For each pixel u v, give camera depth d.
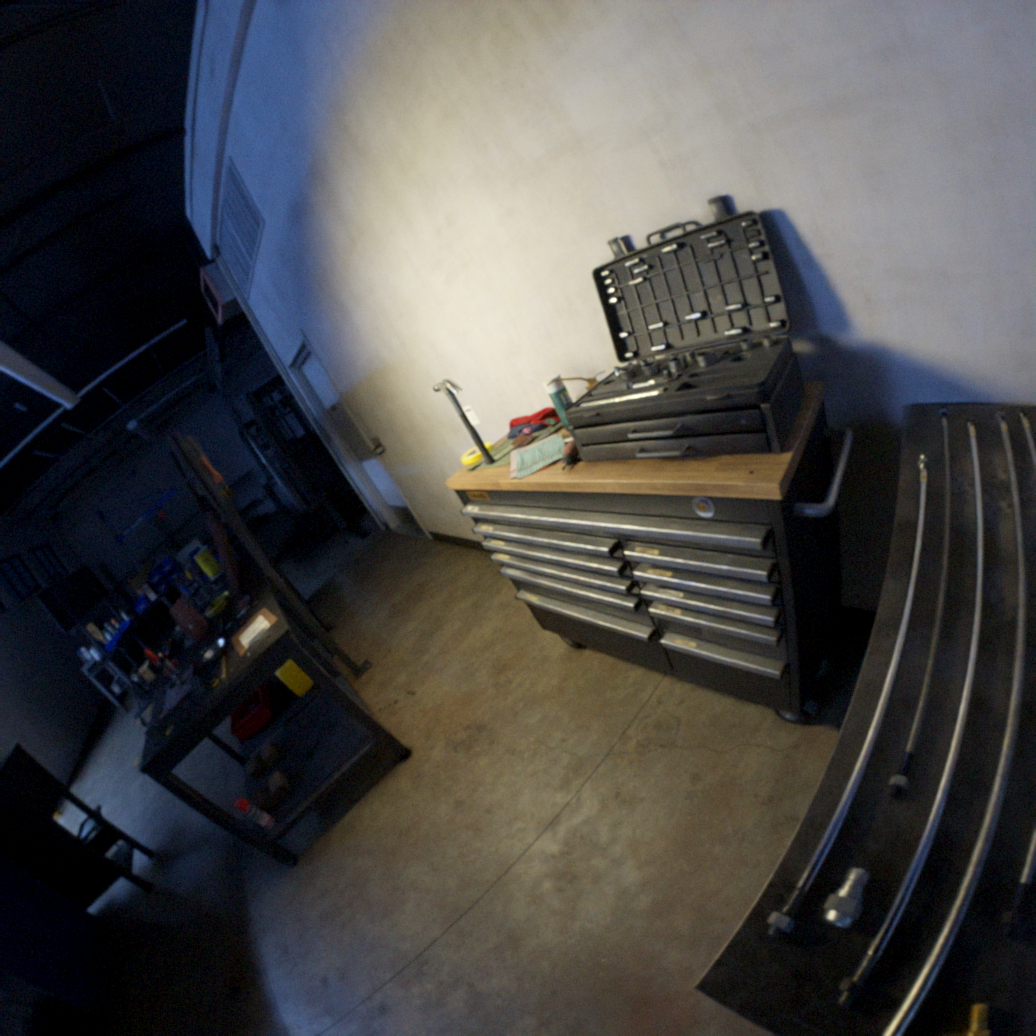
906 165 0.445
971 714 0.272
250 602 2.027
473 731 1.800
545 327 1.460
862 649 1.186
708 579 0.940
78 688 5.013
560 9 0.593
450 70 0.884
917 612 0.405
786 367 0.773
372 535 4.870
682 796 1.144
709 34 0.489
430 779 1.654
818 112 0.491
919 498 0.517
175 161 2.209
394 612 3.075
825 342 0.844
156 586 4.406
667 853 1.005
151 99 1.381
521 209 1.164
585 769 1.401
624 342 1.188
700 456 0.868
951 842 0.198
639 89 0.685
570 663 1.893
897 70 0.316
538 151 0.975
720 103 0.607
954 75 0.242
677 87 0.632
